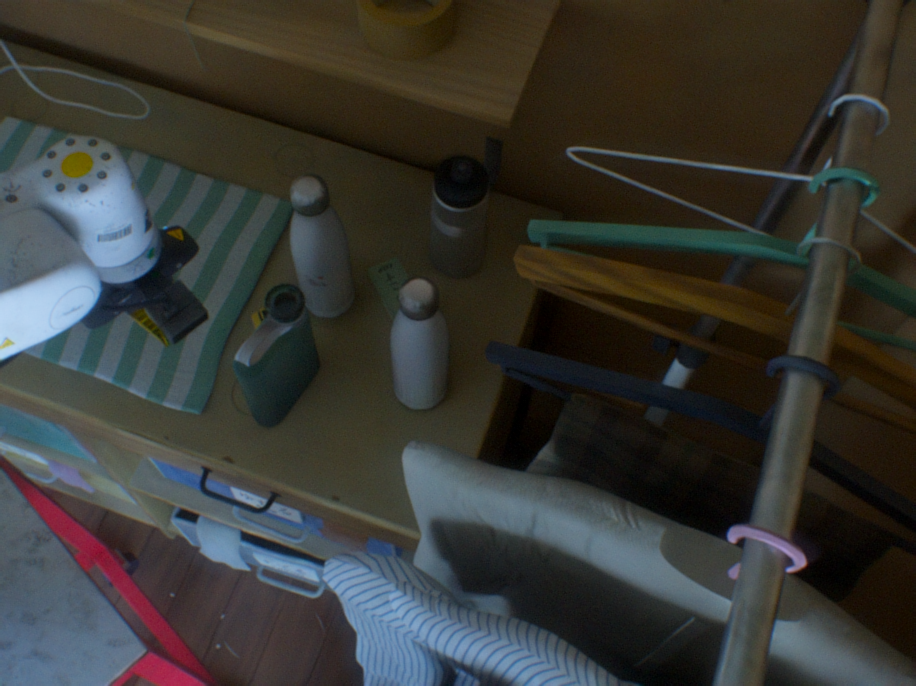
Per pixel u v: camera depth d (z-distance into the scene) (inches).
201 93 60.35
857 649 24.59
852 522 29.19
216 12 42.63
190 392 50.33
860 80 27.43
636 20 43.60
